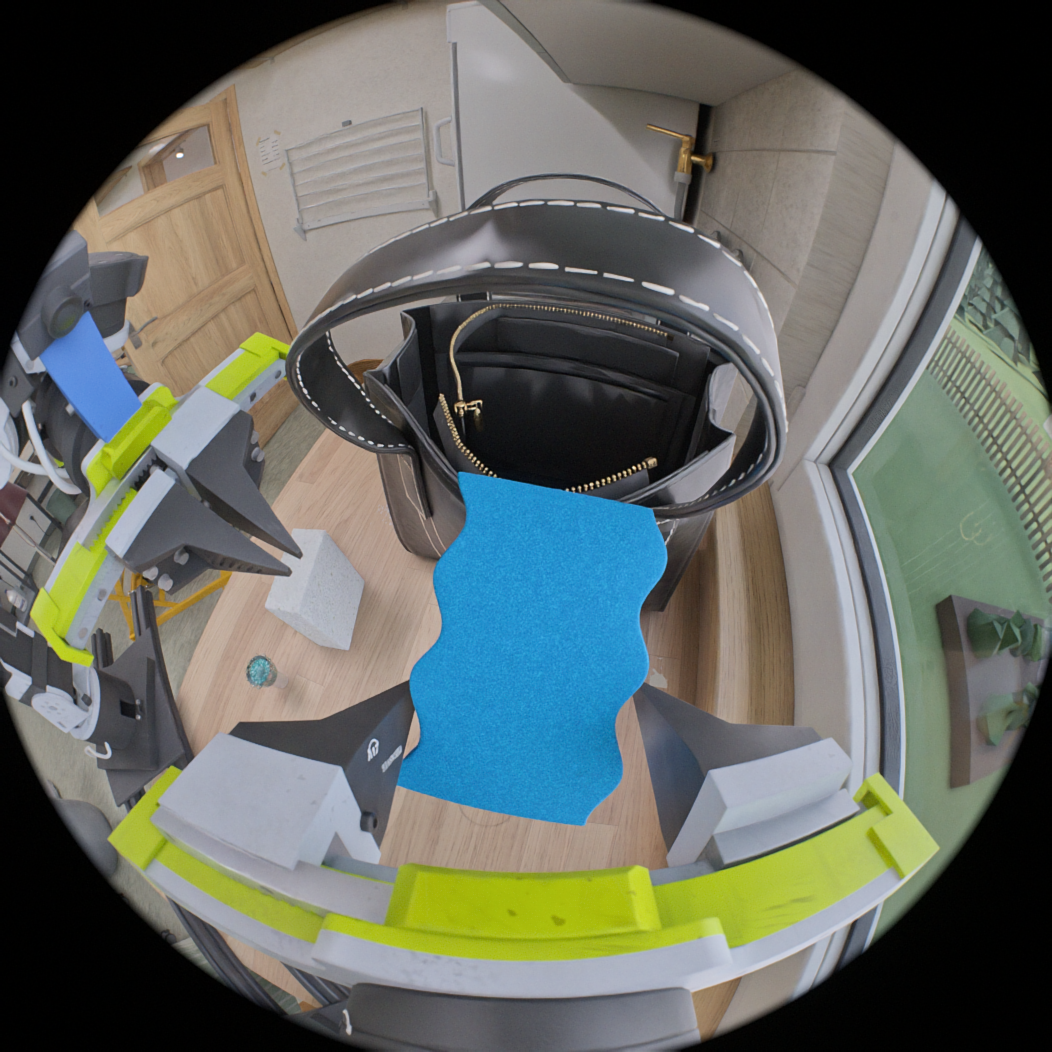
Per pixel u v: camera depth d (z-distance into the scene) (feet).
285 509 1.539
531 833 0.868
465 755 0.339
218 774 0.169
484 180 2.073
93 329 0.205
